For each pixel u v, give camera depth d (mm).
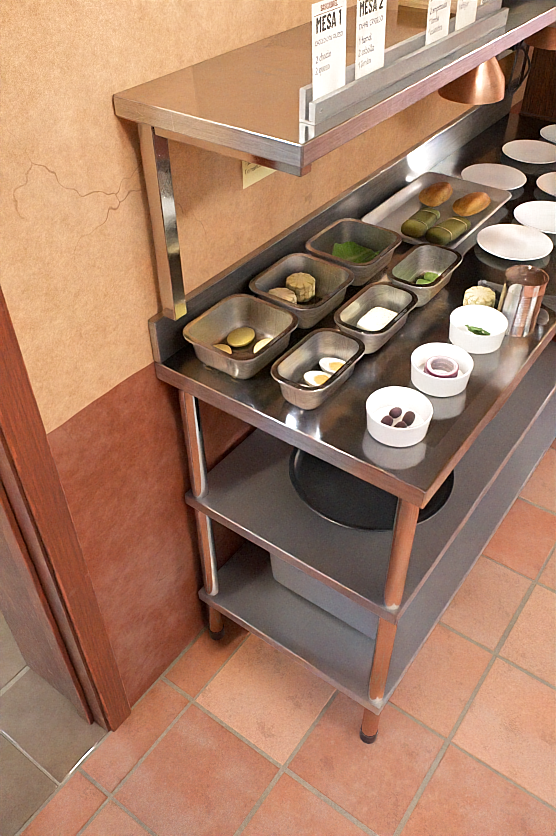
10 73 850
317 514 1489
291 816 1574
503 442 1647
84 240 1047
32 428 1093
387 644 1399
